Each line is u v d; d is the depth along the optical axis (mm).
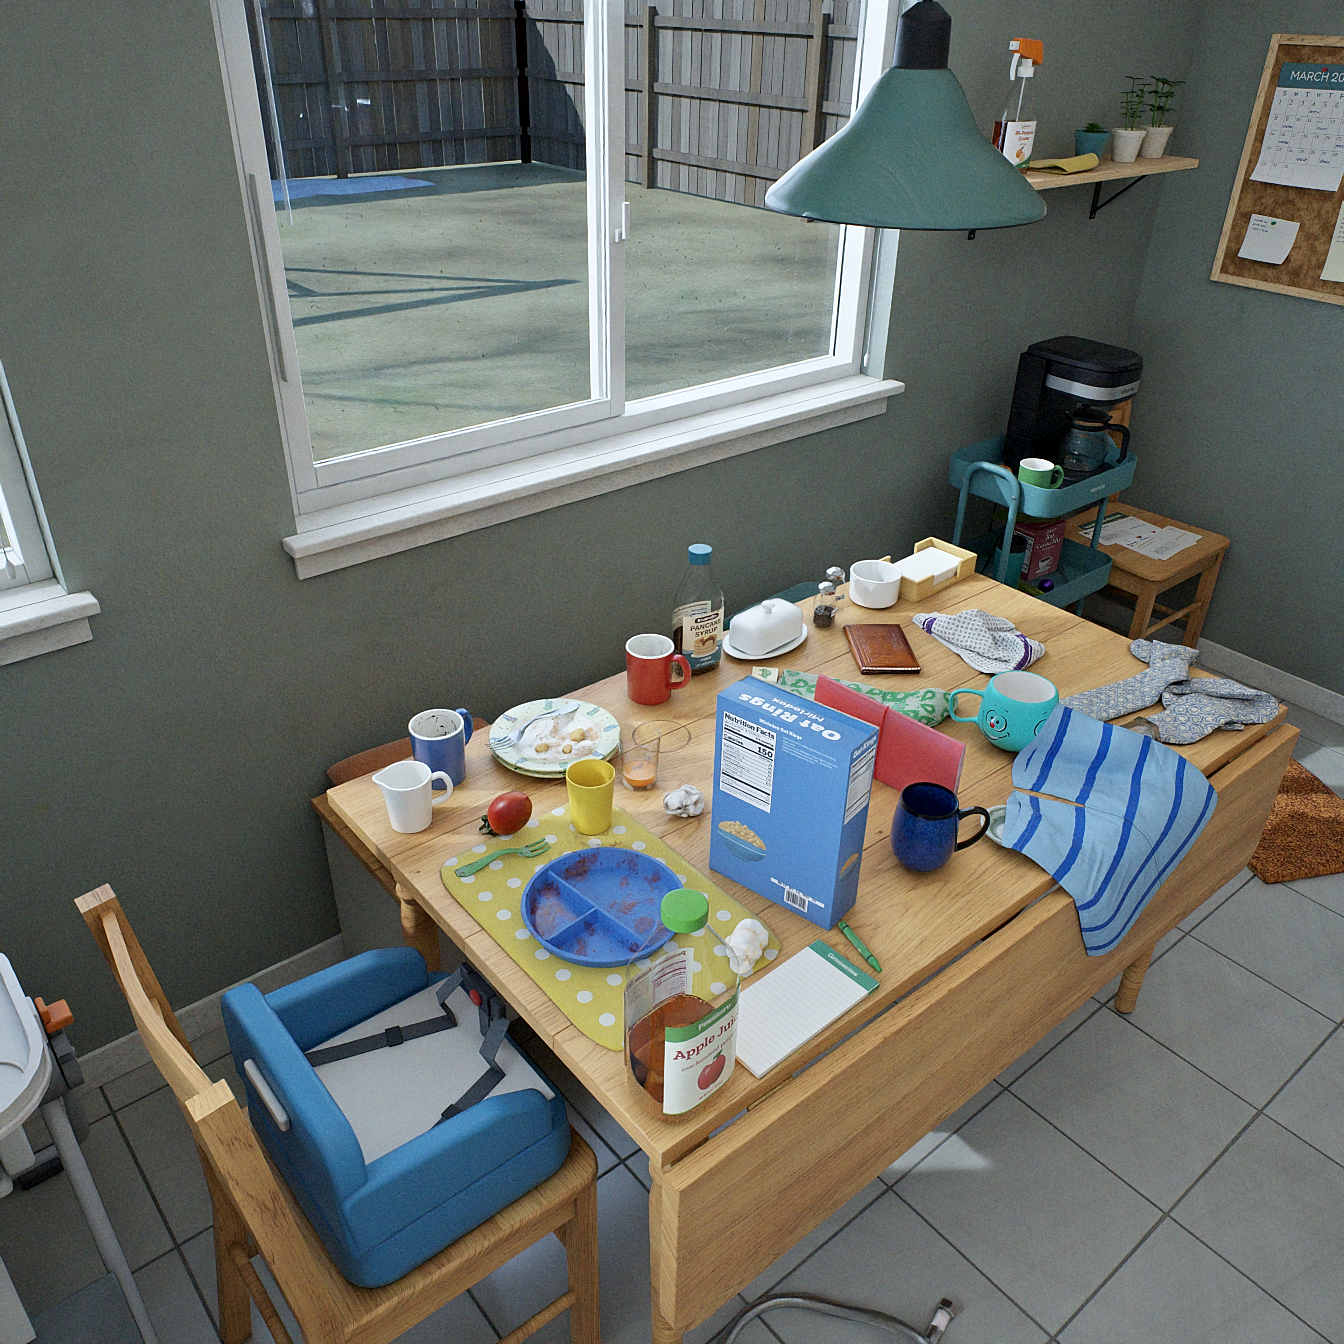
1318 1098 2173
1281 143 2932
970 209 1272
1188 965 2464
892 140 1303
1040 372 2855
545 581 2349
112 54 1493
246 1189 1119
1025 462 2842
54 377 1607
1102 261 3173
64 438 1648
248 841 2143
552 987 1379
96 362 1634
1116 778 1770
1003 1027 1616
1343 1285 1858
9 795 1814
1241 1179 2021
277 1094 1322
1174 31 2947
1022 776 1770
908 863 1554
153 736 1931
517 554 2272
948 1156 2050
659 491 2450
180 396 1728
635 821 1656
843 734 1357
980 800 1720
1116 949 1803
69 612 1706
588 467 2239
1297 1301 1833
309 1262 1226
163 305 1660
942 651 2106
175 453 1759
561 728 1834
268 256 1781
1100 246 3136
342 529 1965
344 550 2005
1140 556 3190
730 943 1413
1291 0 2823
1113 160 2841
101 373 1644
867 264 2677
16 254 1517
